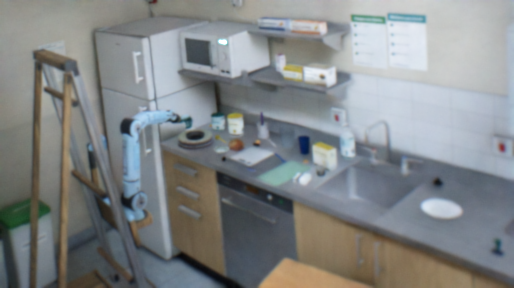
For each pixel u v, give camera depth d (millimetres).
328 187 3025
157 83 3766
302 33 3204
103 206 3307
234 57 3465
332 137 3388
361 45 3147
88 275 3325
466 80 2730
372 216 2613
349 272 2726
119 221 2984
